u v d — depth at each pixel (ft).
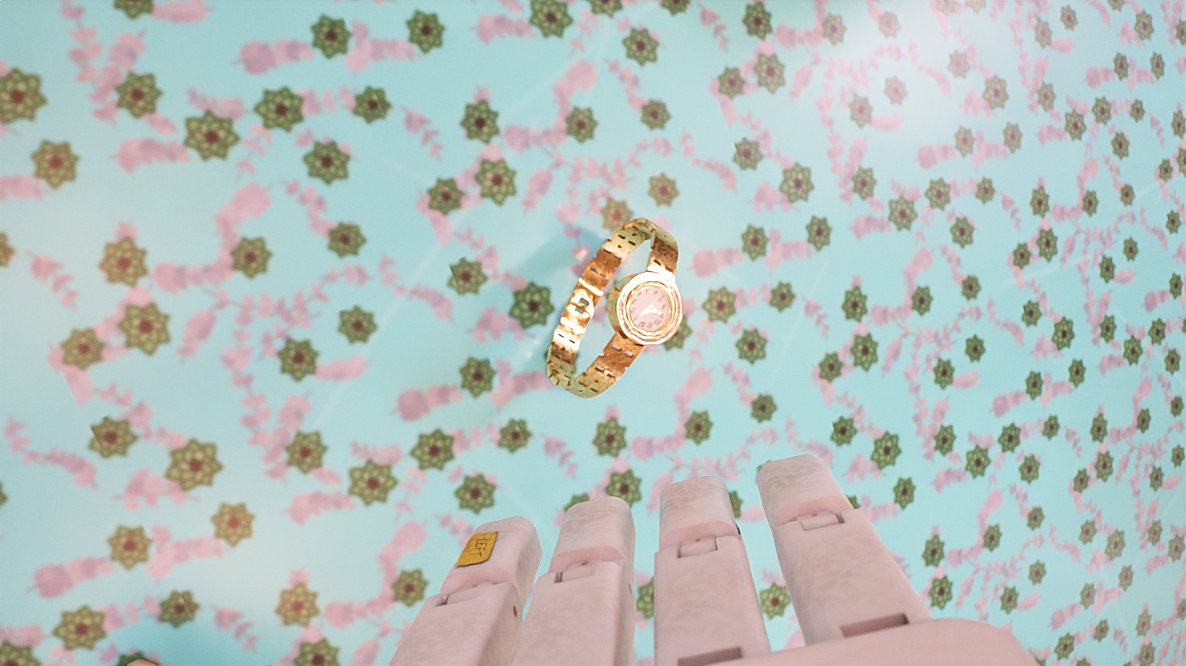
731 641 0.344
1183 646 1.577
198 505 0.896
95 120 0.837
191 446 0.890
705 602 0.383
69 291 0.837
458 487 1.005
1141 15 1.435
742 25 1.120
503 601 0.458
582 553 0.491
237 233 0.897
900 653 0.255
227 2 0.879
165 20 0.857
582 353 1.057
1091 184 1.398
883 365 1.240
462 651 0.395
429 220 0.976
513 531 0.554
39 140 0.818
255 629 0.924
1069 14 1.361
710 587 0.397
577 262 1.048
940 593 1.310
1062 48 1.358
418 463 0.986
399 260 0.965
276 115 0.906
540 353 1.036
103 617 0.863
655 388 1.098
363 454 0.961
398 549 0.982
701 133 1.105
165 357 0.876
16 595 0.830
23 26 0.806
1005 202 1.320
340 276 0.941
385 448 0.970
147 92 0.855
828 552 0.401
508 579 0.496
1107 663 1.485
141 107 0.853
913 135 1.241
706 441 1.131
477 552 0.524
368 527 0.967
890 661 0.253
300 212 0.921
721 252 1.125
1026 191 1.337
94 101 0.836
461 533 1.010
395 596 0.983
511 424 1.026
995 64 1.300
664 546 0.486
